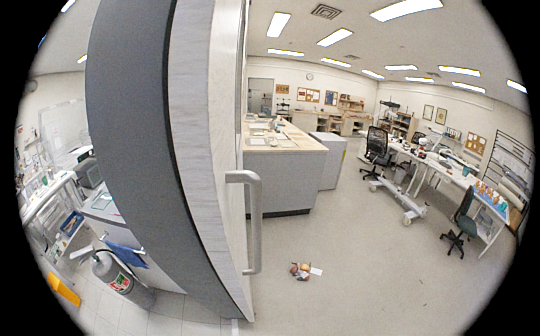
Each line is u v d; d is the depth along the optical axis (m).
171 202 0.192
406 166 3.444
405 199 1.733
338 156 2.109
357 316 0.623
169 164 0.169
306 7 1.592
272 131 1.991
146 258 0.517
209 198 0.159
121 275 0.413
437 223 1.353
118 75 0.107
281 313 0.731
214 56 0.121
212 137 0.143
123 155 0.149
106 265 0.343
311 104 5.980
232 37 0.224
